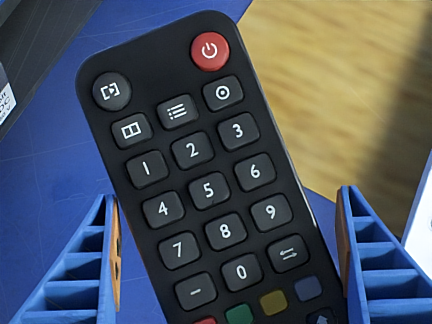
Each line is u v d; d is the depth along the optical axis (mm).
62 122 496
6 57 481
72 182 484
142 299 462
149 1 520
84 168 487
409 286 300
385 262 309
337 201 325
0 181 485
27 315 290
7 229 476
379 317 292
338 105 495
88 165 487
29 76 477
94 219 321
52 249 472
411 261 300
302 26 511
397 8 514
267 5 516
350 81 499
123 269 467
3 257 471
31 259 471
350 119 492
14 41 484
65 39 484
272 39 509
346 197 321
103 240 311
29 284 466
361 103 495
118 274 315
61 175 486
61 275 307
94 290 299
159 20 516
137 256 470
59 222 477
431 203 450
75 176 485
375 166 482
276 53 506
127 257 470
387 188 478
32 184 484
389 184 479
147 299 462
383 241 312
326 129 490
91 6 490
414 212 450
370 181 480
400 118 491
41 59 480
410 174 480
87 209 479
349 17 513
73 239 312
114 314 316
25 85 475
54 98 501
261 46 508
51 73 506
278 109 495
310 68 503
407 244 444
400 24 510
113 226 317
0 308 462
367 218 315
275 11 515
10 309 462
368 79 499
